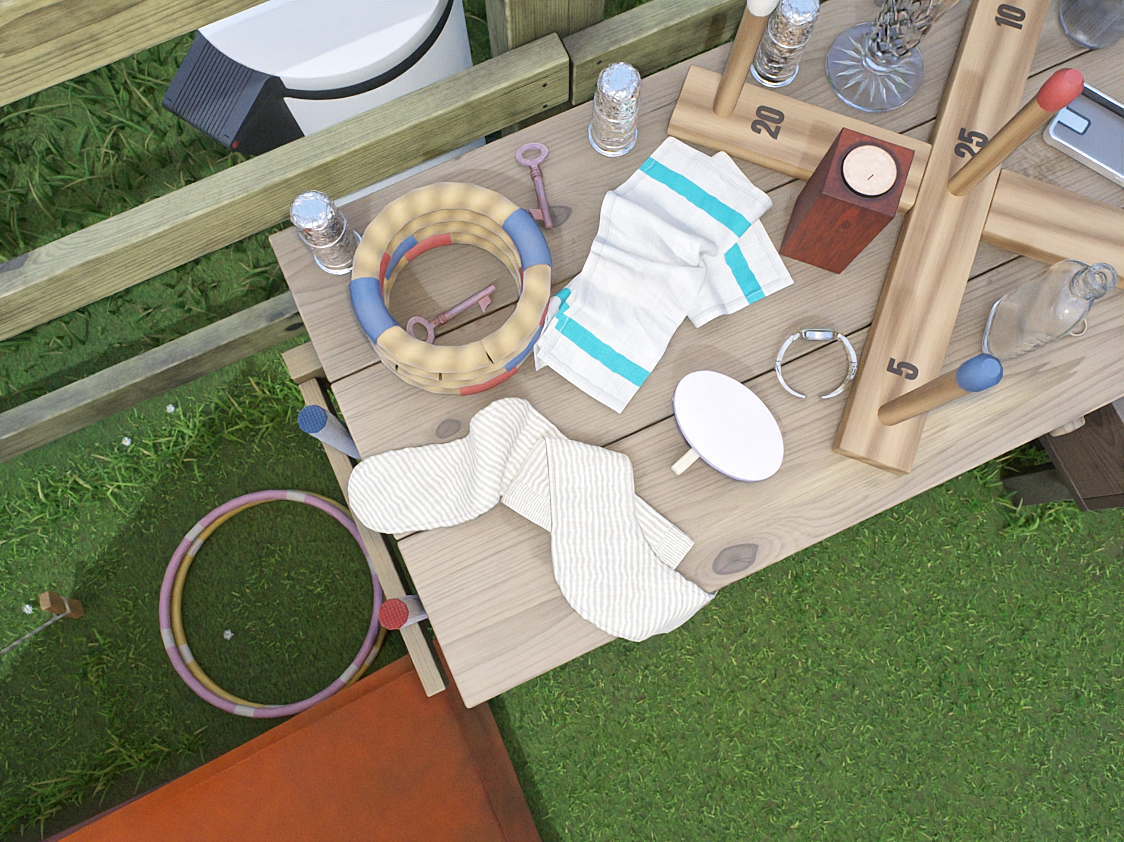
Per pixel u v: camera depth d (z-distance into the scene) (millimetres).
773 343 685
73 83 1665
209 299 1649
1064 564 1559
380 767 1197
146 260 923
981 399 678
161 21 630
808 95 725
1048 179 712
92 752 1498
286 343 1634
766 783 1492
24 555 1559
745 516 660
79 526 1569
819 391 678
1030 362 683
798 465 668
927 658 1532
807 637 1538
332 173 923
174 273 1658
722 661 1530
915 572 1559
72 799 1465
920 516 1578
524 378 679
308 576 1554
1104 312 691
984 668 1529
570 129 719
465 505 644
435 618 645
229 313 1644
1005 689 1523
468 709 1408
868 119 721
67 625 1537
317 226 615
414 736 1276
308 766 1104
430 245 685
